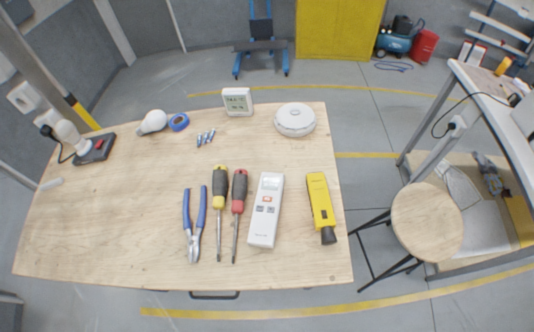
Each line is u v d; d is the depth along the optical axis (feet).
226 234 1.370
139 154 1.601
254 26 6.160
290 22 6.957
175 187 1.487
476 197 4.400
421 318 3.871
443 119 6.301
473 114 2.562
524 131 2.027
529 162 1.874
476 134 6.194
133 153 1.604
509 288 4.131
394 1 6.095
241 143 1.672
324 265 1.326
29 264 1.108
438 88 7.096
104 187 1.456
